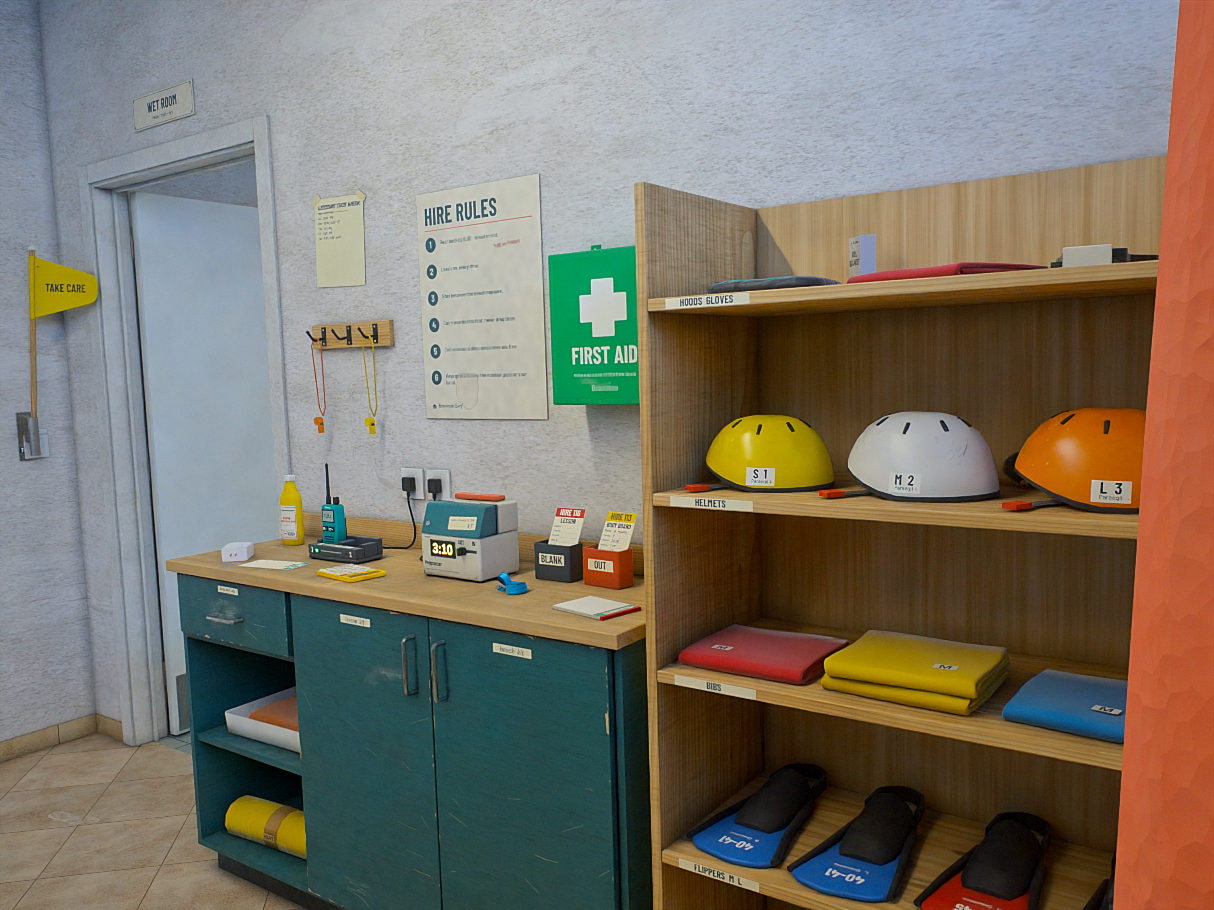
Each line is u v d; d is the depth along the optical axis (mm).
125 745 3728
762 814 1853
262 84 2913
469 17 2423
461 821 2078
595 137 2240
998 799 1841
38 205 3649
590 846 1876
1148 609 114
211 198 4220
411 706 2136
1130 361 1644
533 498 2451
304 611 2325
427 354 2613
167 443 3729
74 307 3535
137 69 3286
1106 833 1736
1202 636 103
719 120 2054
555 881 1937
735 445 1725
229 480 3960
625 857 1851
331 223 2790
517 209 2386
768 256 2008
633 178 2191
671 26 2099
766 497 1632
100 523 3720
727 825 1856
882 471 1562
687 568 1834
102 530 3716
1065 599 1739
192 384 3810
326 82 2749
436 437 2630
